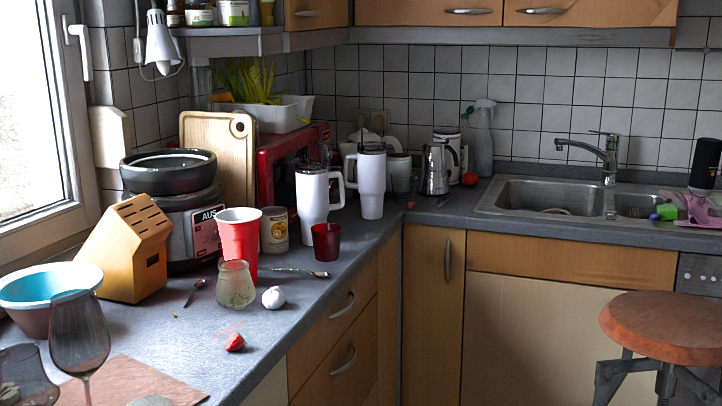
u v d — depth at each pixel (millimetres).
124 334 1299
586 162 2408
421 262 2108
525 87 2406
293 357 1380
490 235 2005
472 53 2434
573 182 2352
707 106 2225
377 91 2598
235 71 1952
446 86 2502
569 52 2323
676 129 2277
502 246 2002
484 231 2008
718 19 2143
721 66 2178
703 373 1907
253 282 1499
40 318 1236
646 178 2337
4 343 1268
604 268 1917
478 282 2061
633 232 1850
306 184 1701
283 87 2501
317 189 1706
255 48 1697
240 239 1440
